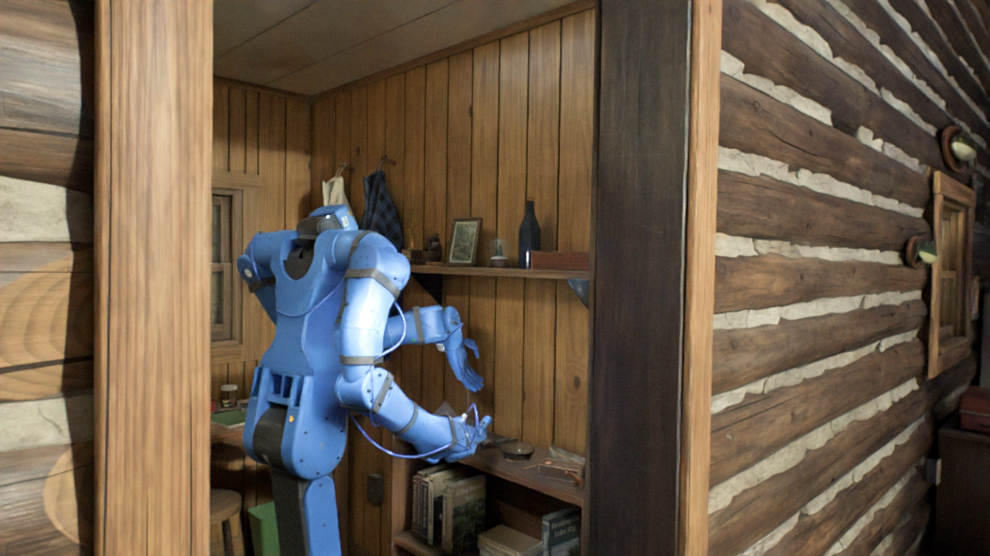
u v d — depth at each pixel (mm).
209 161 548
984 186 3851
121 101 498
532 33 2007
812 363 1878
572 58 1893
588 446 1376
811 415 1805
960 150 3016
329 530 1477
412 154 2468
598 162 1353
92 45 519
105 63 489
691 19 1195
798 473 1755
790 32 1665
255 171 2854
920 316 2821
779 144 1582
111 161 494
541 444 1994
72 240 524
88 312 545
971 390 3148
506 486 2096
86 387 560
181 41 528
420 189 2433
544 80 1973
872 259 2293
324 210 1515
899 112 2523
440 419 1460
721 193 1345
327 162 2940
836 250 2010
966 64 3579
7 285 482
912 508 2940
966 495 2975
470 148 2224
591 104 1843
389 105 2578
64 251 517
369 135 2685
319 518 1451
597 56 1350
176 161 528
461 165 2259
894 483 2576
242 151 2809
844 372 2085
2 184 495
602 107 1337
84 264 531
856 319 2115
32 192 510
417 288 2452
